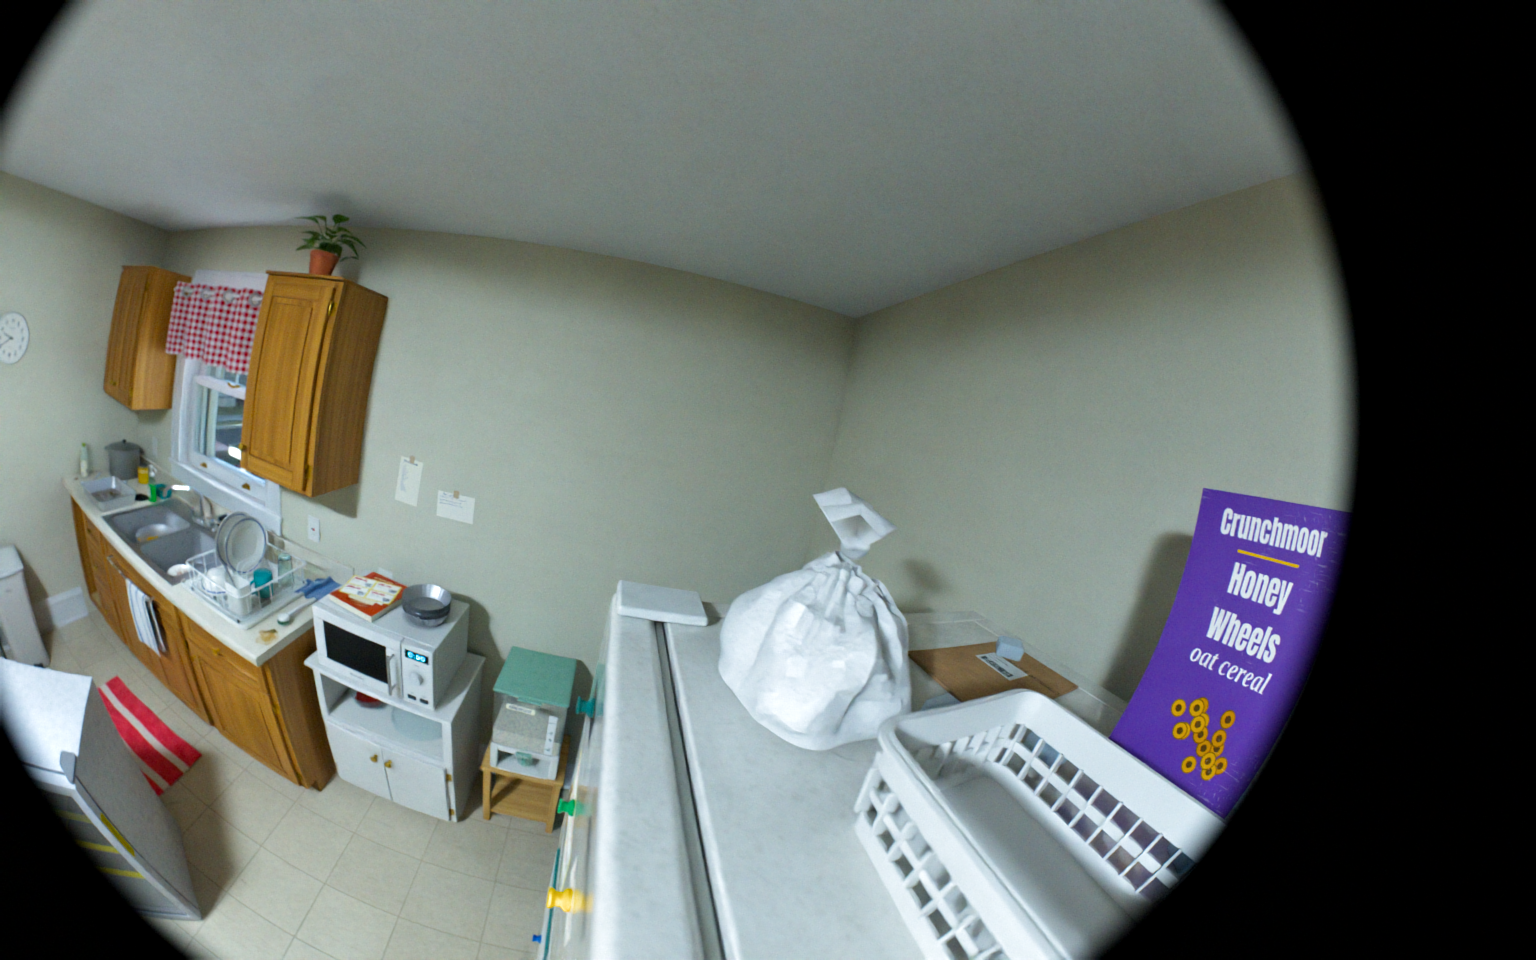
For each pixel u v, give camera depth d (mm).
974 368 793
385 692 990
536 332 1394
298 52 365
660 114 591
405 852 808
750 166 695
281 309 1042
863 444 1255
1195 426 229
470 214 1169
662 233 1121
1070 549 443
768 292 1427
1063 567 447
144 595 691
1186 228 211
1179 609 125
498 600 1418
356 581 1169
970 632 475
